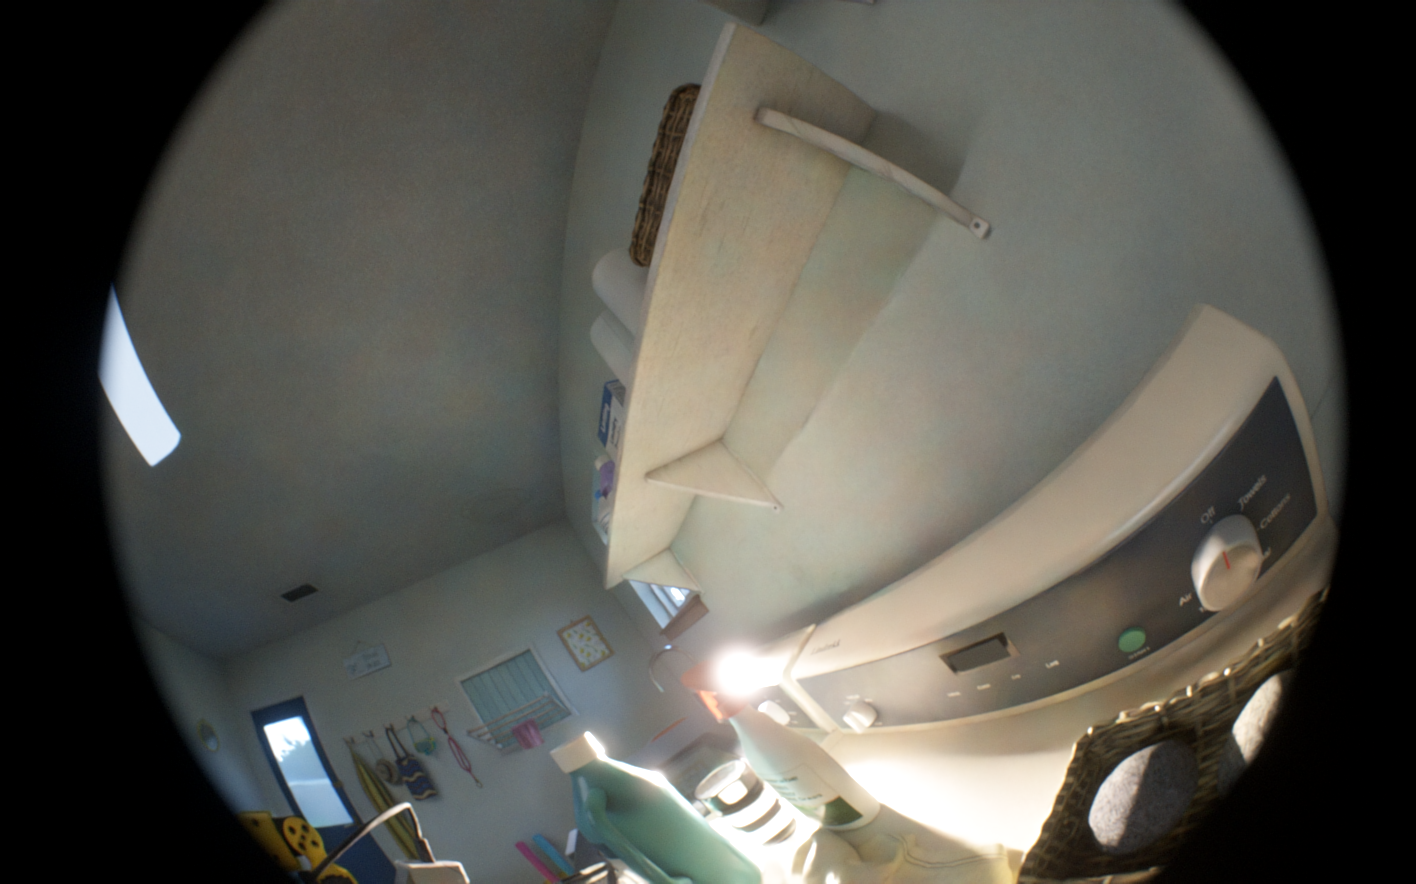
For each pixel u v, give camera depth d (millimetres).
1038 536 216
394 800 674
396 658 1372
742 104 245
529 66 561
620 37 570
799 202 393
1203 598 59
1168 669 75
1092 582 147
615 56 612
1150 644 100
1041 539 210
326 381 736
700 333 475
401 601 1633
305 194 356
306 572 968
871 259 429
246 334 387
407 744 1024
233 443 448
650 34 507
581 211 966
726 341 528
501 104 608
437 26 293
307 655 964
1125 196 158
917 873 94
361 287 679
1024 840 63
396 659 1367
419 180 613
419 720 1175
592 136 801
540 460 1897
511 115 655
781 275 489
